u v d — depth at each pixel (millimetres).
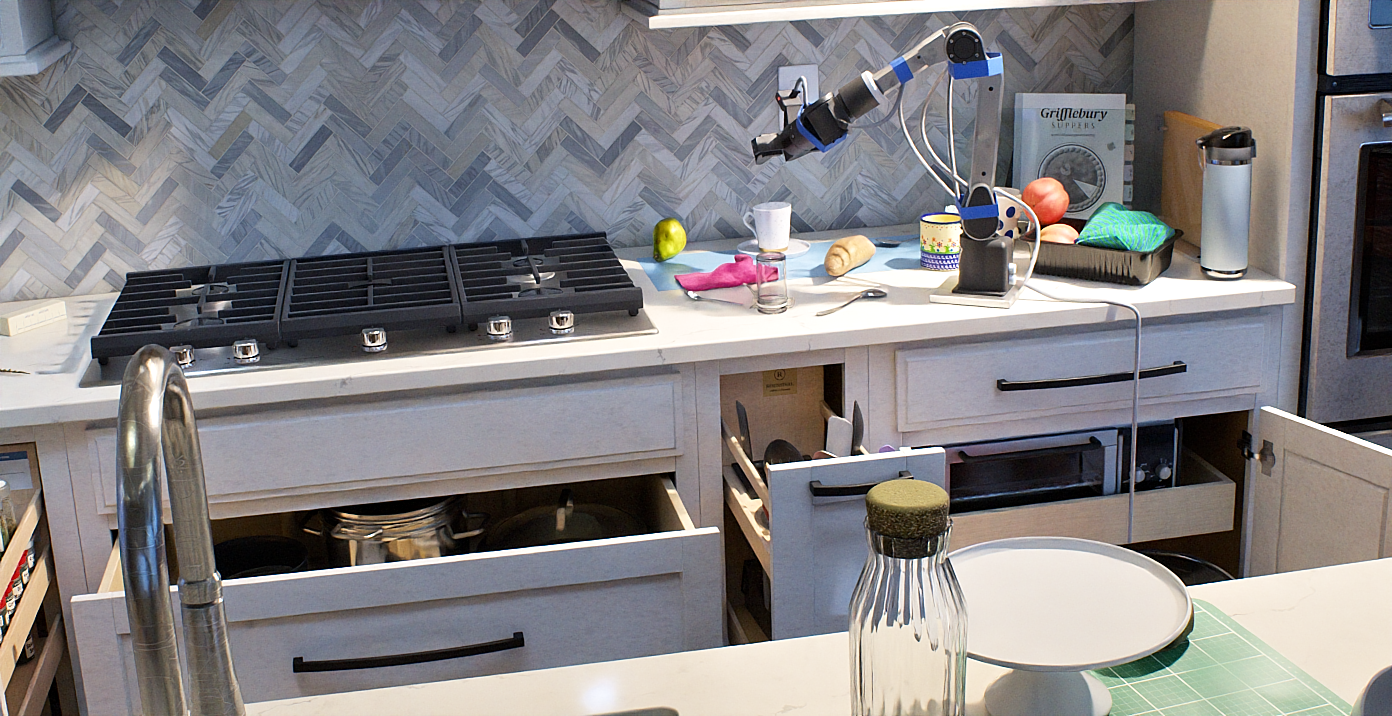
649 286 2911
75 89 2934
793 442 2804
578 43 3070
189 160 3002
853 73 3175
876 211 3255
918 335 2637
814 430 2805
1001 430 2752
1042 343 2707
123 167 2985
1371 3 2616
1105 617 1414
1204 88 2990
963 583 1499
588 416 2598
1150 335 2736
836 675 1545
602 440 2612
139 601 884
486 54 3046
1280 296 2733
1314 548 2735
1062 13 3216
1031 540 1560
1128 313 2692
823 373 2906
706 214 3198
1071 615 1423
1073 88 3260
